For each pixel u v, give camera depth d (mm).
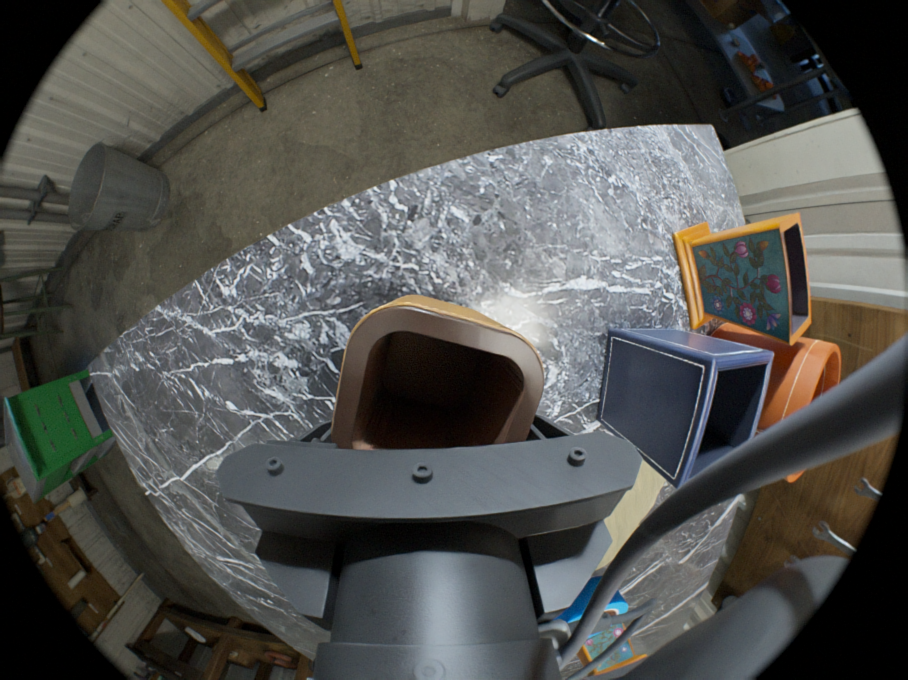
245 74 692
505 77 815
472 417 174
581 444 69
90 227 550
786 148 168
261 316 202
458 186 196
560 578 60
